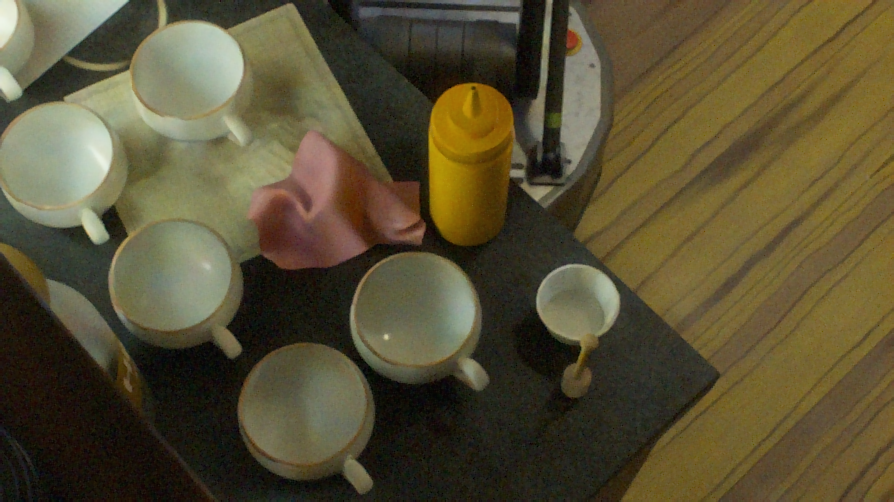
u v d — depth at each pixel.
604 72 1.852
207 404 0.960
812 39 2.168
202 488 0.528
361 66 1.077
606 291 0.974
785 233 2.026
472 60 1.732
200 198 1.027
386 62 1.079
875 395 1.921
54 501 0.503
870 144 2.089
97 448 0.534
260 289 0.997
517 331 0.984
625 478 1.174
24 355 0.550
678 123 2.103
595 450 0.947
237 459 0.944
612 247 2.015
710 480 1.870
